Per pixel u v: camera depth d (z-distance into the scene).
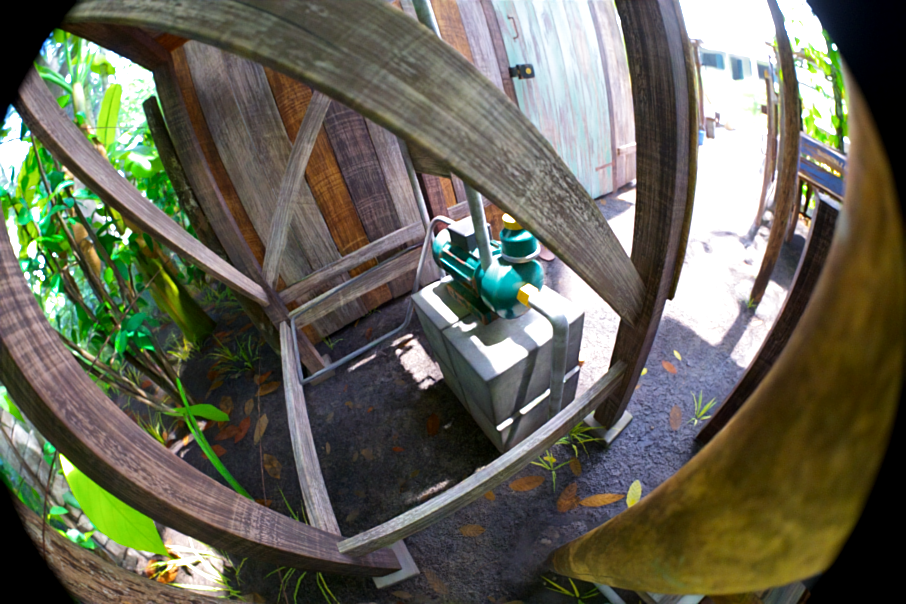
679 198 0.322
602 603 0.378
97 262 0.726
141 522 0.211
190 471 0.218
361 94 0.133
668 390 0.793
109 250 0.673
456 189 1.438
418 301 0.837
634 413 0.786
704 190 1.822
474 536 0.646
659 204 0.341
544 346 0.619
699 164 2.352
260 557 0.263
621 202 1.920
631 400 0.825
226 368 1.356
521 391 0.666
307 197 1.122
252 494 0.783
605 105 1.603
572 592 0.435
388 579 0.549
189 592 0.139
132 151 0.952
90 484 0.162
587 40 1.270
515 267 0.560
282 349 0.936
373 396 1.142
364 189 1.226
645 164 0.328
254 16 0.079
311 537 0.361
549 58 1.256
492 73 1.190
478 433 0.912
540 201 0.230
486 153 0.187
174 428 0.956
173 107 0.517
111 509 0.174
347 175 1.160
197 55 0.568
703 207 1.610
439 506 0.449
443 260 0.744
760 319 0.794
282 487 0.829
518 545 0.592
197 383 1.249
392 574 0.561
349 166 1.144
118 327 0.745
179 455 0.848
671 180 0.302
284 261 1.198
